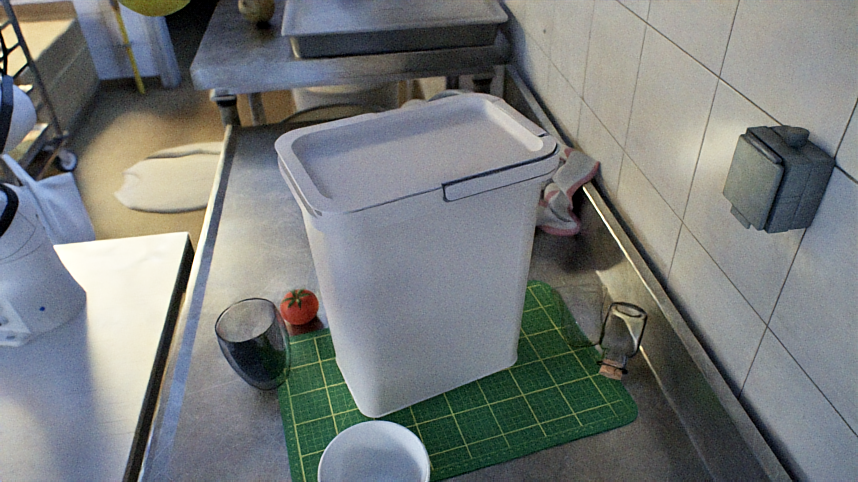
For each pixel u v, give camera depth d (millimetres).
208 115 3714
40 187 2401
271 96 3907
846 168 550
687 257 842
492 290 783
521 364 901
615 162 1043
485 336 832
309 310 961
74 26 3680
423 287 725
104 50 3870
